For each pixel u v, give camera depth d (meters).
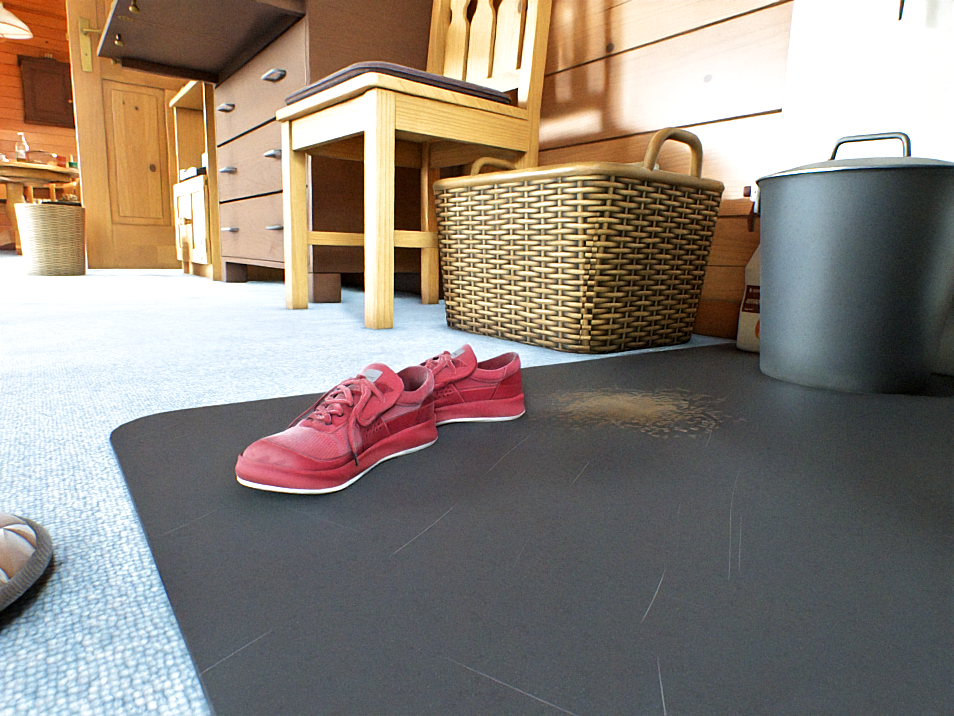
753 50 1.030
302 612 0.239
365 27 1.501
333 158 1.504
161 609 0.244
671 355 0.881
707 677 0.209
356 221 1.566
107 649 0.219
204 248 2.289
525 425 0.505
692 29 1.121
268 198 1.753
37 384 0.609
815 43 0.894
